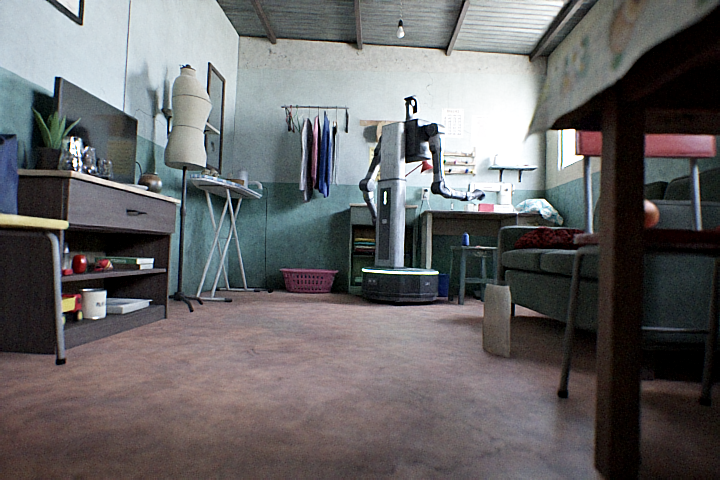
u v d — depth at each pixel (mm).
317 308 3107
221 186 3341
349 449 916
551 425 1081
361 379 1419
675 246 1059
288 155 4597
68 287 2163
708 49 605
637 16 614
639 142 825
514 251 2769
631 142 825
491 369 1597
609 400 814
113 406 1102
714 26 592
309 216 4569
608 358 822
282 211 4581
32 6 1882
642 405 1249
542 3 3629
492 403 1229
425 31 4281
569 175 3928
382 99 4580
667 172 2588
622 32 654
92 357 1564
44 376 1321
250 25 4432
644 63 752
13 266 1591
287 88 4621
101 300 1935
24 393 1167
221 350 1749
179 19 3275
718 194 1847
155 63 2953
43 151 1654
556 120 953
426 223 4055
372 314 2898
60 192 1593
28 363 1454
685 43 649
